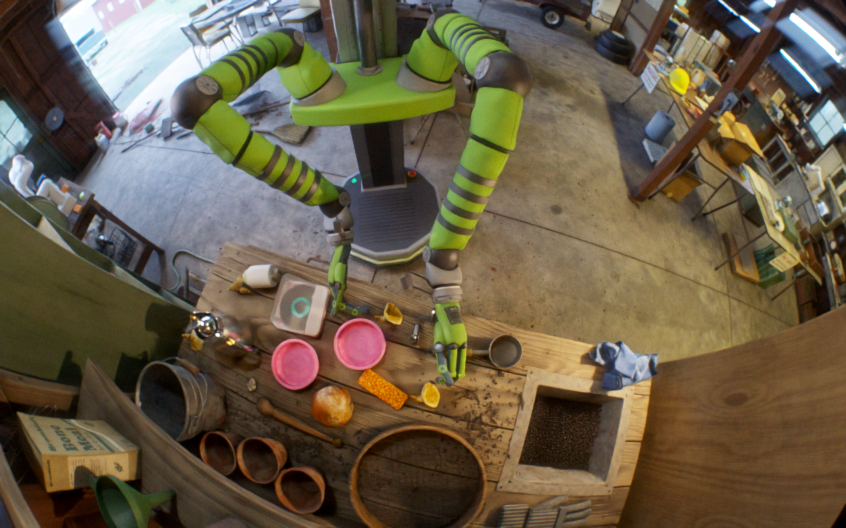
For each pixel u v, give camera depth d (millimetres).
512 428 589
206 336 527
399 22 2338
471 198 490
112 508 128
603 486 499
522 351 667
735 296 1574
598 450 587
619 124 2358
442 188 1915
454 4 3571
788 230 941
